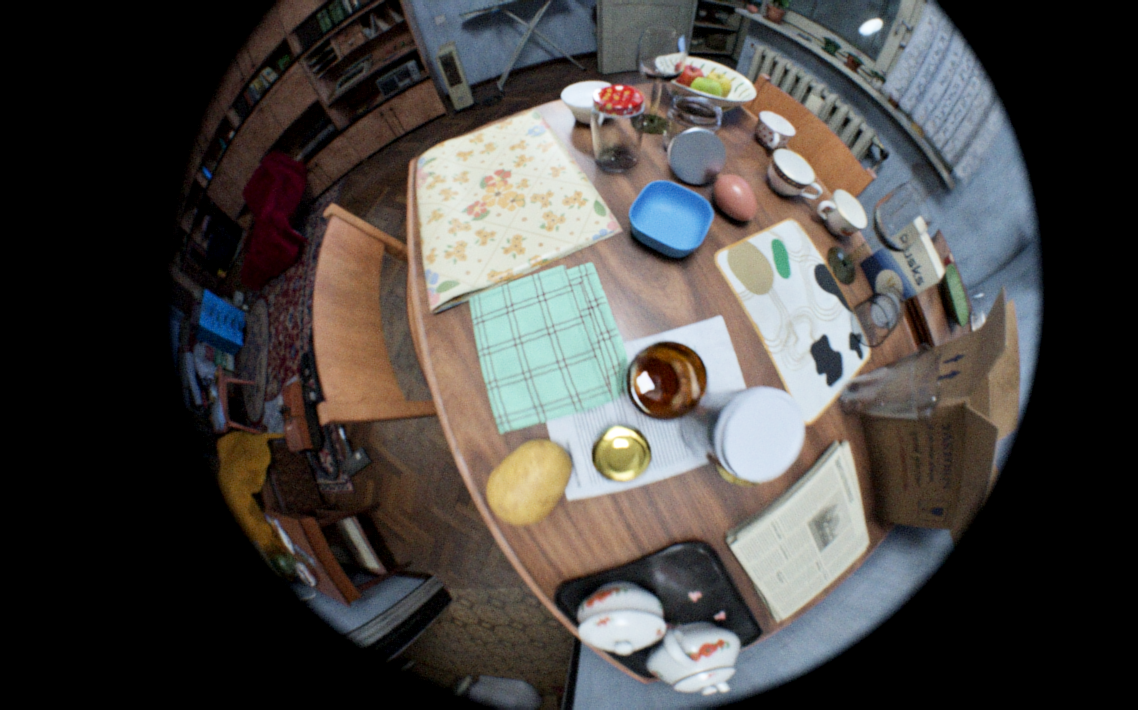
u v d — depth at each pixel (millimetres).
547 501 194
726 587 170
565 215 377
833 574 124
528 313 321
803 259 355
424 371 420
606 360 301
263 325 1003
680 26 1573
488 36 1514
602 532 223
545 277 342
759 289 336
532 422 267
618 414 280
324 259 273
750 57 1215
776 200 401
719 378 293
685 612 155
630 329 318
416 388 964
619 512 234
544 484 197
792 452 147
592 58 2112
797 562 159
